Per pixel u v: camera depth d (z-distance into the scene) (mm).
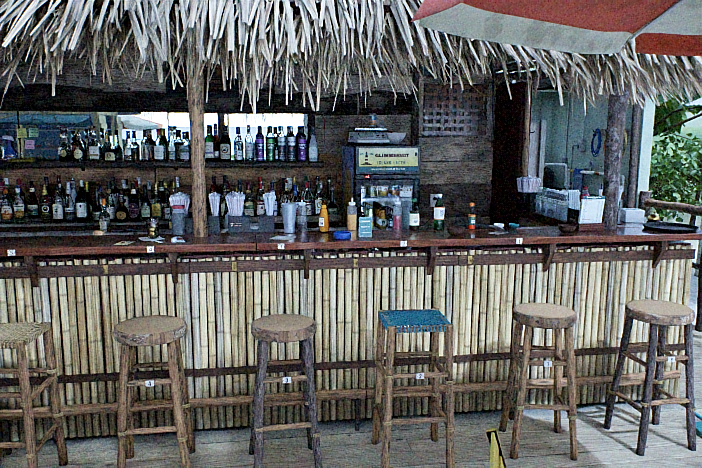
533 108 8829
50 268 3544
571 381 3520
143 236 3792
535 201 5354
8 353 3598
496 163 6126
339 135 5937
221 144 5582
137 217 5451
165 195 5477
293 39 2423
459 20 1878
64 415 3594
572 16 2083
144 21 2415
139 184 5647
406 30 2541
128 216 5584
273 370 3845
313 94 5865
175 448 3670
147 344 3144
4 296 3546
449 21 1861
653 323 3556
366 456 3594
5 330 3209
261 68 2673
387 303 3897
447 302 3964
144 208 5447
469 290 3969
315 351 3896
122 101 5617
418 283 3918
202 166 3739
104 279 3611
